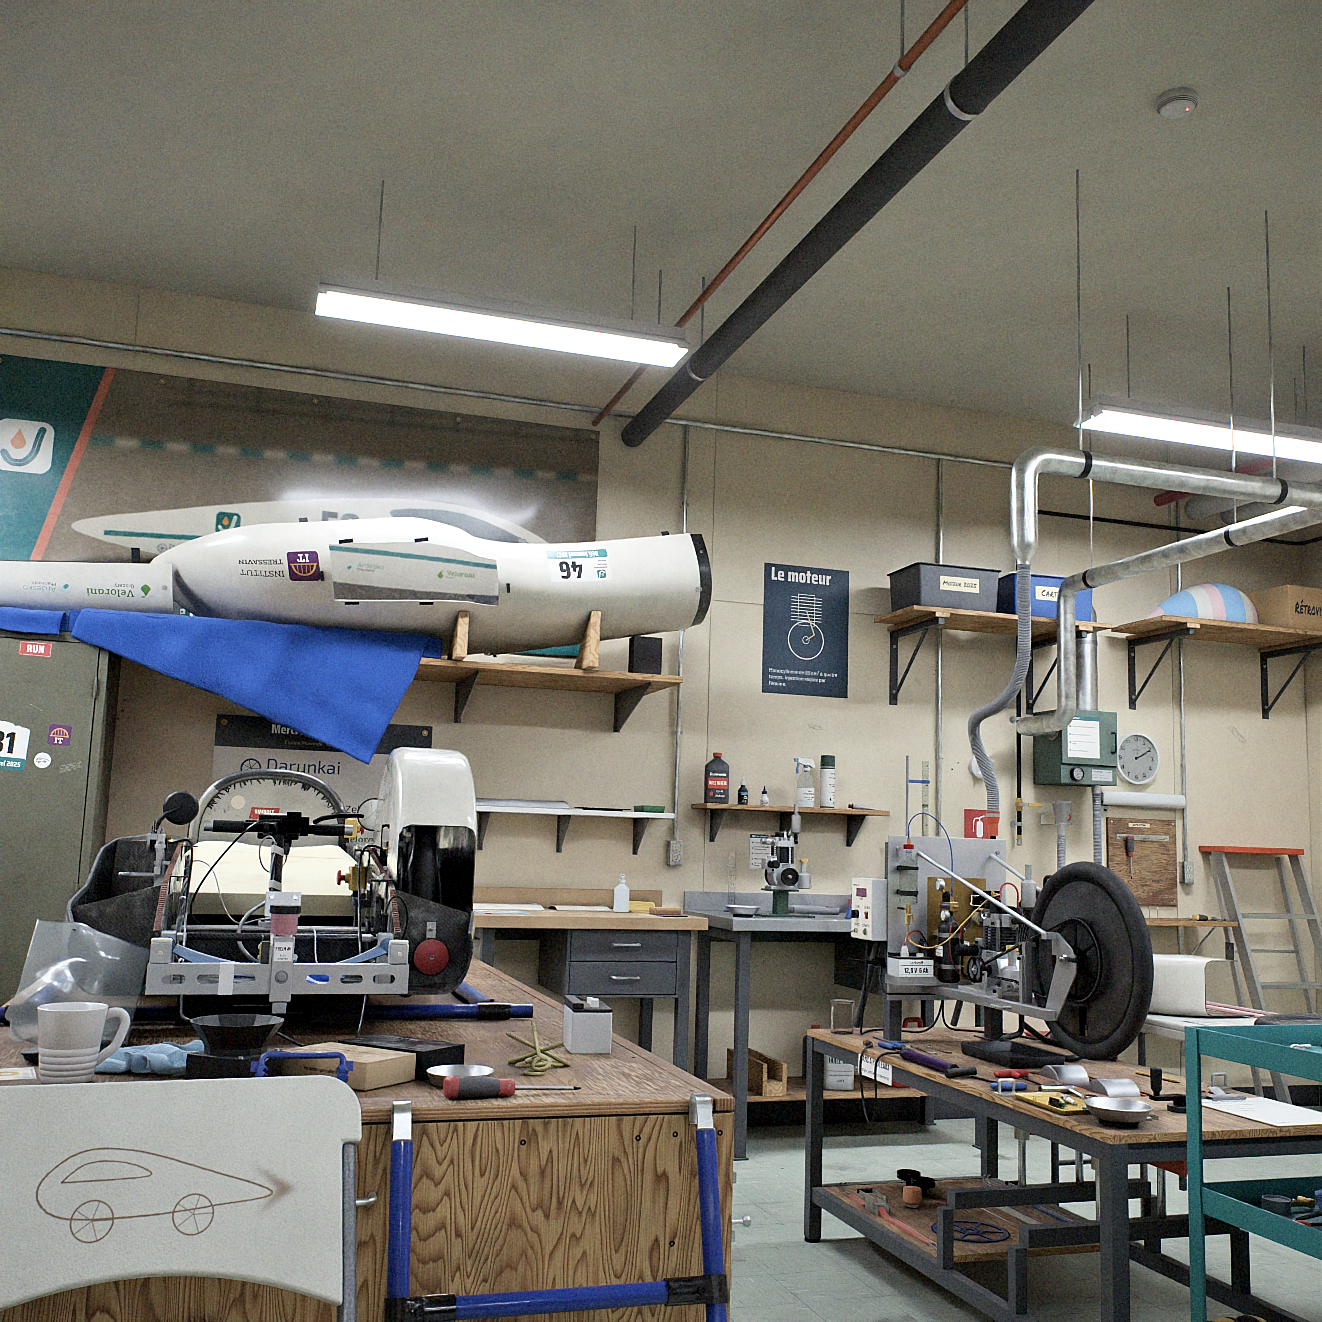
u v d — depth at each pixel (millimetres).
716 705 5730
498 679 5225
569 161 4131
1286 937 6513
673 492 5789
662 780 5612
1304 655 6408
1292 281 4816
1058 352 5564
